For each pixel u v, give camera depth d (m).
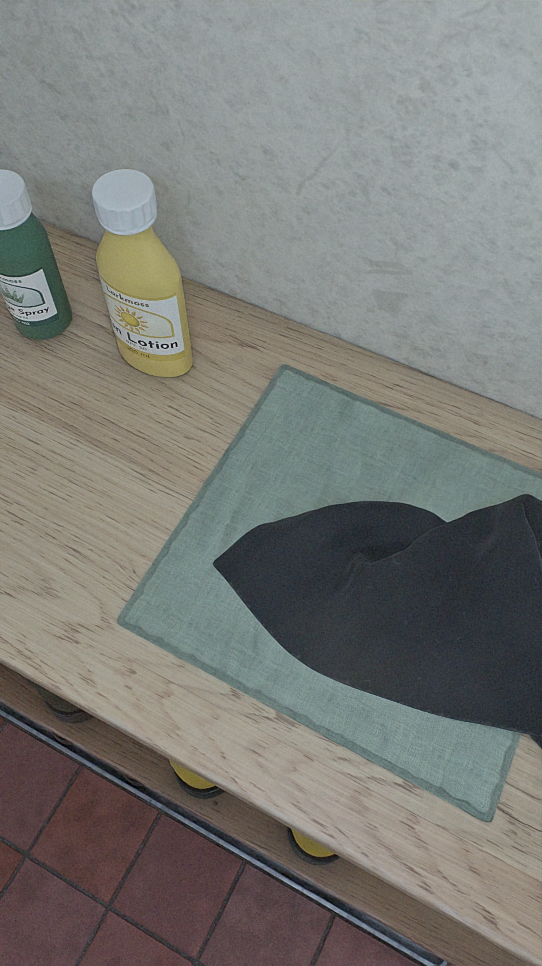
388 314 0.585
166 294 0.530
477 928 0.424
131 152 0.581
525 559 0.497
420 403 0.596
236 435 0.581
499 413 0.591
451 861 0.439
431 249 0.517
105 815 1.250
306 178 0.521
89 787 1.271
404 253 0.531
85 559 0.532
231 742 0.472
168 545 0.536
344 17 0.422
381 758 0.466
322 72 0.454
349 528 0.527
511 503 0.510
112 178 0.486
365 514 0.525
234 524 0.544
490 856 0.440
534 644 0.493
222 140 0.530
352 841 0.444
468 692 0.484
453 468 0.566
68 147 0.610
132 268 0.516
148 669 0.494
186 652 0.498
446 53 0.410
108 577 0.525
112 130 0.572
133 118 0.553
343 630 0.494
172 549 0.534
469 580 0.504
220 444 0.578
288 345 0.625
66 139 0.604
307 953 1.155
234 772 0.463
